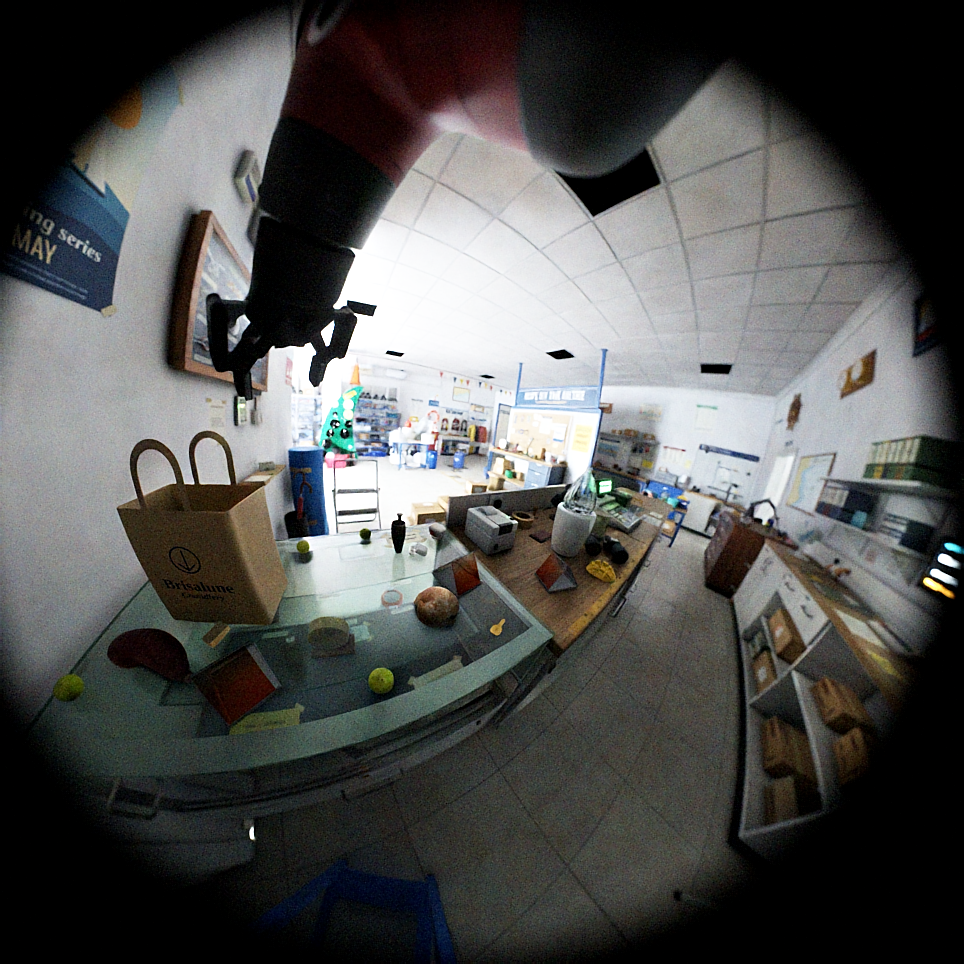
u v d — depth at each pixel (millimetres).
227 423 710
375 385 6888
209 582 222
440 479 4955
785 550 686
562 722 641
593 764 421
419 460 5688
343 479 4048
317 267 88
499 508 1004
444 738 369
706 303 1078
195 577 209
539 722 657
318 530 1936
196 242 216
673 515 3448
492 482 3131
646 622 1209
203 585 218
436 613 371
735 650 706
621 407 4786
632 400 4484
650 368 3065
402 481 4432
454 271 1862
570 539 686
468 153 553
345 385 6361
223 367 107
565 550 710
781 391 1399
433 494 3878
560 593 536
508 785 397
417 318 3161
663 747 385
